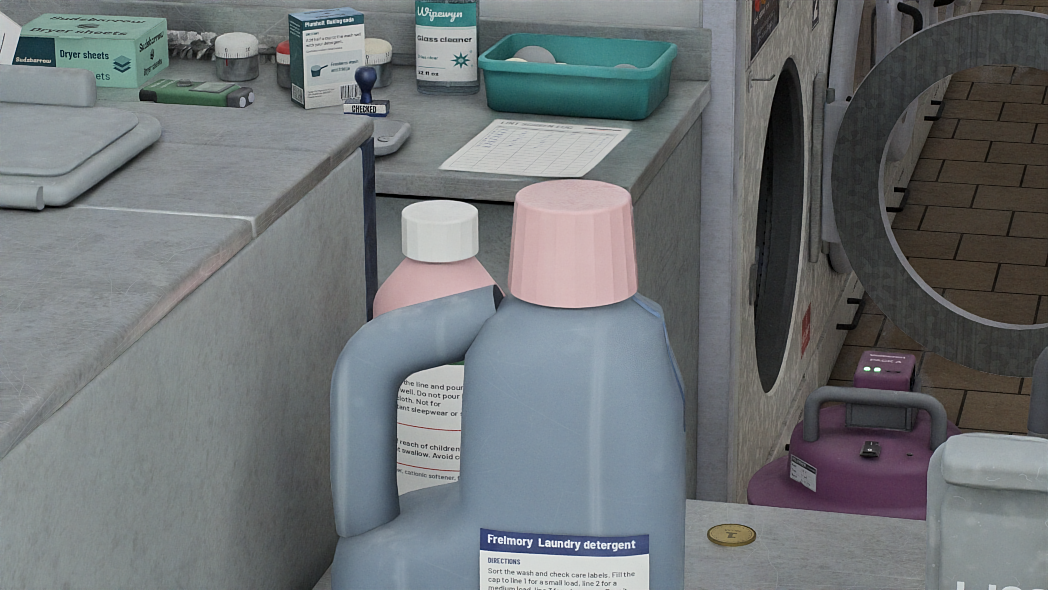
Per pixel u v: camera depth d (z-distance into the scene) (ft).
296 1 13.012
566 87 11.891
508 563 3.854
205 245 4.082
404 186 11.145
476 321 3.857
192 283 3.972
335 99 12.158
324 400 4.650
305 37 12.003
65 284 3.909
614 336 3.769
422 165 11.228
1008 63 14.747
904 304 15.453
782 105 15.009
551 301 3.773
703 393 13.122
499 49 12.233
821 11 15.466
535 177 11.045
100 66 12.506
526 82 11.936
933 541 3.962
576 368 3.766
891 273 15.432
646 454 3.792
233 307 4.162
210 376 4.083
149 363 3.833
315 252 4.541
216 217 4.220
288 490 4.492
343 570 3.943
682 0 12.534
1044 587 3.938
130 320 3.763
